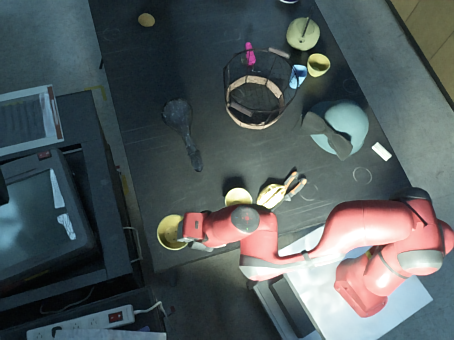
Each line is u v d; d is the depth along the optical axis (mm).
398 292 1634
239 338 2265
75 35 3019
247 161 1719
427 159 2852
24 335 1258
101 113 2770
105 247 1418
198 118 1784
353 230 973
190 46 1943
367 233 967
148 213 1588
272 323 2203
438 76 3026
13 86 2795
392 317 1591
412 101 3048
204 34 1981
